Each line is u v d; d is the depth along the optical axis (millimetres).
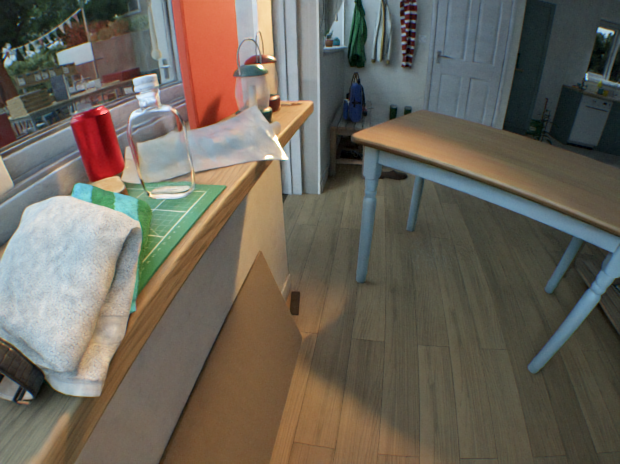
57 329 150
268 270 1032
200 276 630
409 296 1430
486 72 2899
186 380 582
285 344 1082
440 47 2871
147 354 452
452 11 2599
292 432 922
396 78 3200
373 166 1131
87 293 170
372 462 825
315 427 937
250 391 810
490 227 1895
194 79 559
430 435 880
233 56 687
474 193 915
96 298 175
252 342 867
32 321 155
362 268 1454
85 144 368
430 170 991
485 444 822
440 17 2669
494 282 1471
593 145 3558
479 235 1822
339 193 2286
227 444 659
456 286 1466
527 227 1890
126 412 390
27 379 131
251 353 851
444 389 1020
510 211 2069
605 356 1009
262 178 966
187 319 584
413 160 1018
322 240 1813
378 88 3319
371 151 1104
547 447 766
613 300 1130
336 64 2530
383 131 1133
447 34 2769
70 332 153
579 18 2990
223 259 740
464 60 2891
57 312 158
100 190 263
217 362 694
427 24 2745
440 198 2221
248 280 897
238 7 711
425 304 1382
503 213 2045
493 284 1459
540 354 969
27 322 154
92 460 307
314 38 1619
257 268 960
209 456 587
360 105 2247
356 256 1687
